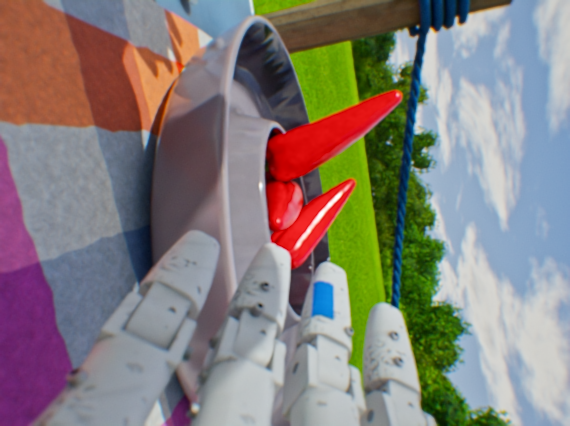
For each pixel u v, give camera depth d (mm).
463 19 450
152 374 61
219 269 168
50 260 146
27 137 144
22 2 150
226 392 66
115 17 208
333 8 466
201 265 89
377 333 108
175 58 271
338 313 104
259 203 254
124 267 188
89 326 161
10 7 144
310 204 396
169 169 191
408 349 106
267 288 94
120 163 195
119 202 190
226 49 213
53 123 157
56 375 142
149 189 218
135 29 226
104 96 190
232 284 166
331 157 333
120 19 212
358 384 88
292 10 481
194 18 326
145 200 212
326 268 119
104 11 199
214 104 189
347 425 74
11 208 134
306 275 392
